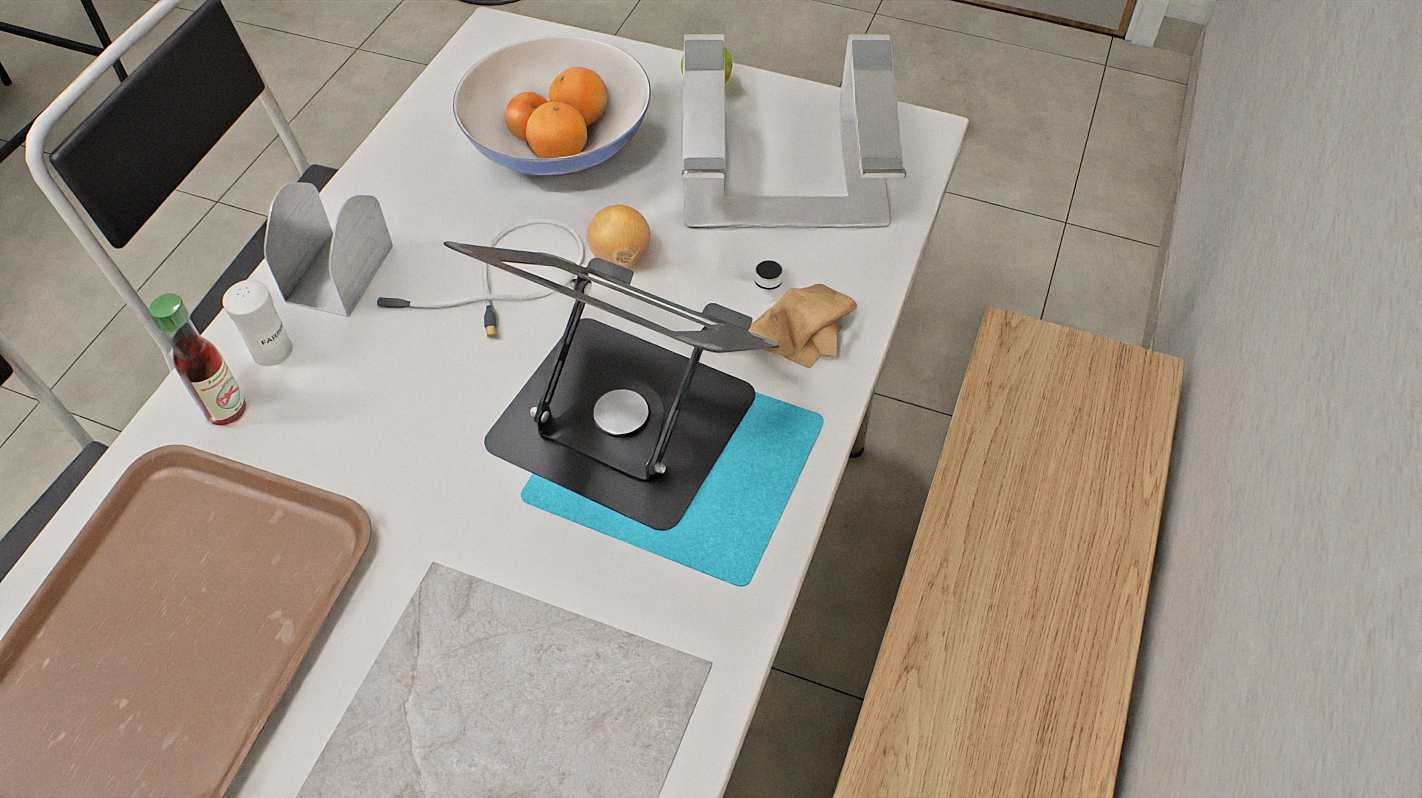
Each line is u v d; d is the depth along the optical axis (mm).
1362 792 677
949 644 1351
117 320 2269
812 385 1224
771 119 1492
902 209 1387
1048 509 1463
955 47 2787
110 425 2109
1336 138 1201
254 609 1064
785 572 1088
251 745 965
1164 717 1207
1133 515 1456
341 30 2855
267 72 2755
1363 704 716
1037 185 2483
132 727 993
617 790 960
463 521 1125
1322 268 1116
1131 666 1330
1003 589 1394
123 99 1481
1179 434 1600
